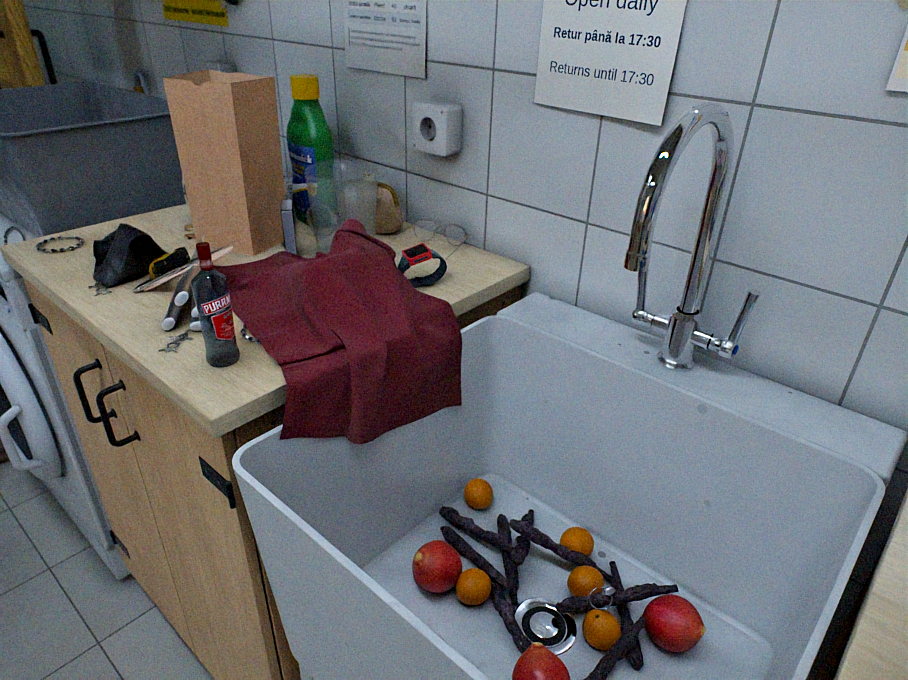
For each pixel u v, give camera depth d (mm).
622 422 900
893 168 679
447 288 982
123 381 917
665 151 608
